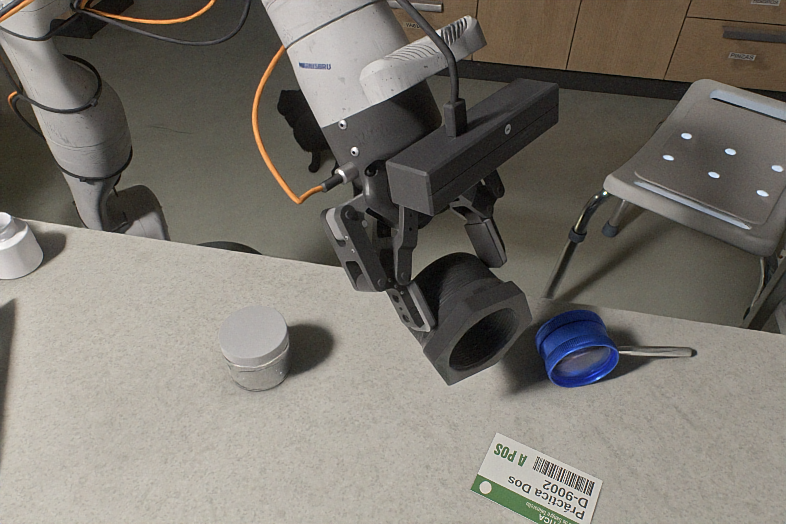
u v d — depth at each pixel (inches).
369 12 13.88
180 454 18.64
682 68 85.38
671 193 44.42
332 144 15.20
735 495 17.84
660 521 17.28
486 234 17.50
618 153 81.55
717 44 82.23
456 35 13.40
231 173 77.80
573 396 20.21
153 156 80.34
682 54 84.06
